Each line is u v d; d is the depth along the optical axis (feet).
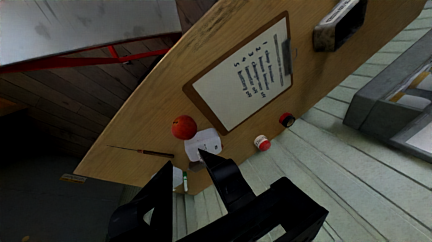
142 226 0.186
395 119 0.686
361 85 1.236
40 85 2.194
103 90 2.733
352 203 0.811
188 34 0.594
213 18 0.585
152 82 0.677
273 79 0.959
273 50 0.798
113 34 0.576
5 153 2.632
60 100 2.494
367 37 1.062
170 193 0.334
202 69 0.734
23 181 2.265
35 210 2.157
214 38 0.647
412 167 0.700
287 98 1.194
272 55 0.820
